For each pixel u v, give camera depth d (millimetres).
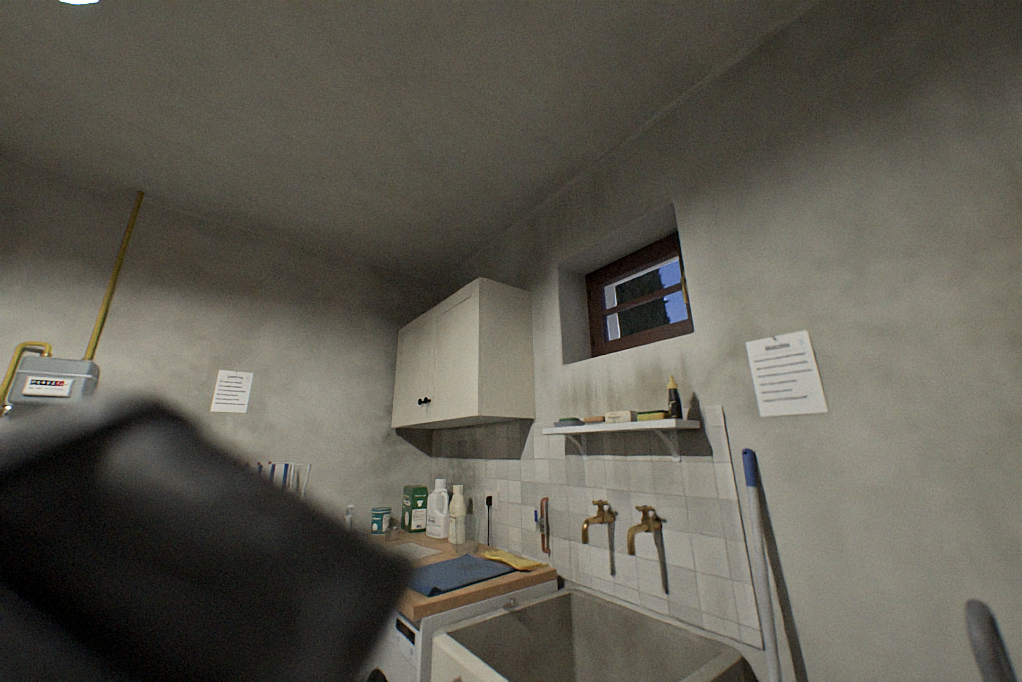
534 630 1246
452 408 1751
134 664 103
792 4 1115
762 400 1024
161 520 122
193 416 179
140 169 1733
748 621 963
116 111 1438
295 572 124
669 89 1375
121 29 1161
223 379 1930
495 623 1172
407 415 2159
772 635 860
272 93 1373
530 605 1261
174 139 1570
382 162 1708
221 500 134
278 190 1883
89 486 122
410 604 1126
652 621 1132
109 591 108
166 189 1867
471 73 1309
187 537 121
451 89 1366
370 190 1891
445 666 974
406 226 2198
